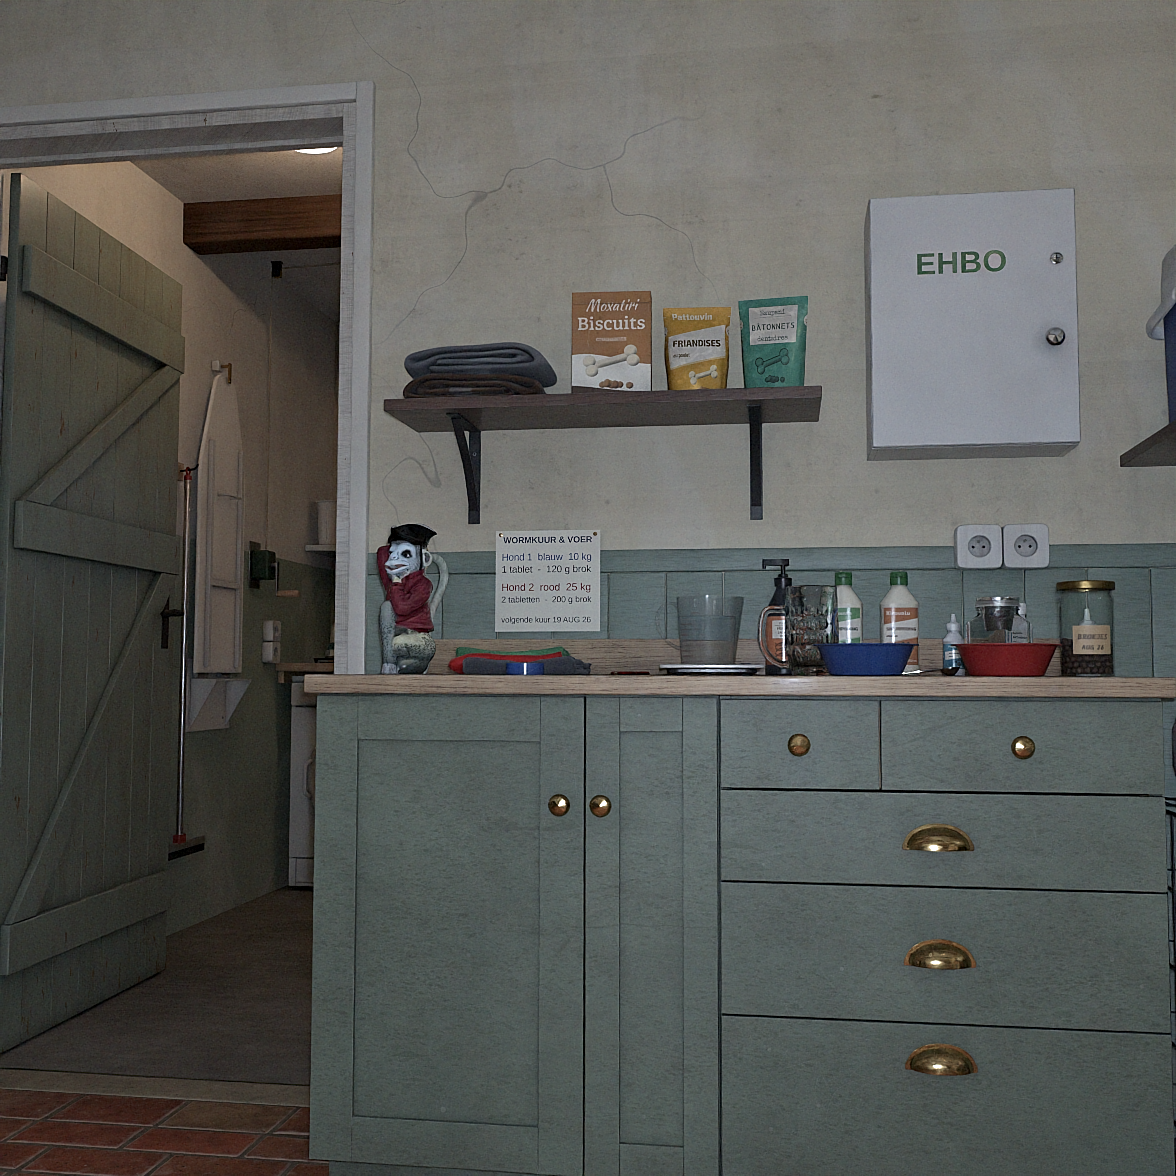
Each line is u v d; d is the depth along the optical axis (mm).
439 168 2608
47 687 3033
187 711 4268
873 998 1886
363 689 2024
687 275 2514
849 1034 1888
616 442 2511
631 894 1960
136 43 2734
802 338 2344
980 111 2445
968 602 2379
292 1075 2716
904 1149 1865
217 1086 2643
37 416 2995
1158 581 2330
